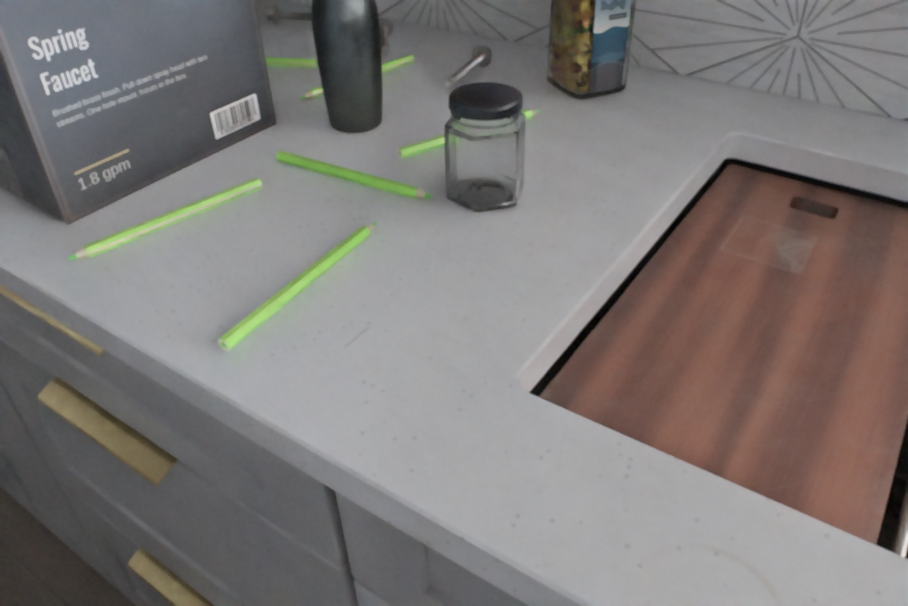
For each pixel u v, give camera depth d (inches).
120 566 42.68
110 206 25.05
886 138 28.06
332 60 27.24
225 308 20.20
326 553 21.84
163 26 24.37
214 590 32.22
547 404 16.97
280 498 21.64
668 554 13.71
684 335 20.94
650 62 34.37
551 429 16.34
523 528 14.27
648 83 33.04
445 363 18.19
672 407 18.67
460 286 20.77
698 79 33.36
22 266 22.17
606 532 14.14
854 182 27.10
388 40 37.65
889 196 26.63
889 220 25.76
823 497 16.28
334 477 16.12
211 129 27.57
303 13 41.59
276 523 22.97
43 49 21.37
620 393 19.13
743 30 31.17
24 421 37.08
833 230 25.29
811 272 23.29
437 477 15.33
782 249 24.39
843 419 18.16
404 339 18.96
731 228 25.52
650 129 29.01
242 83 28.02
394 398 17.24
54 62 21.78
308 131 29.60
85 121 23.29
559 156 27.23
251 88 28.47
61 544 55.72
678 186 25.20
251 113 28.91
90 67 22.77
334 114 28.88
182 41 25.18
